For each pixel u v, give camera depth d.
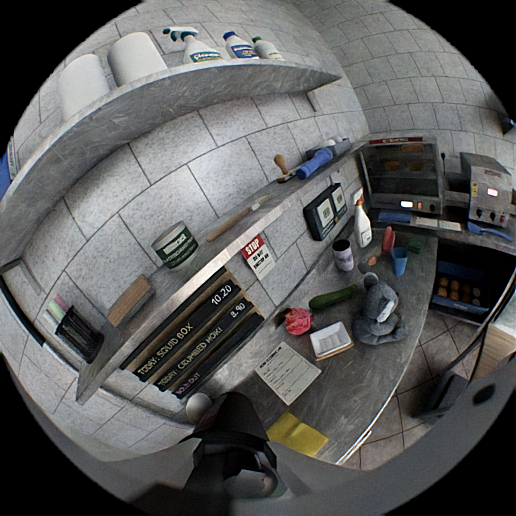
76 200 0.216
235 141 0.433
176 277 0.273
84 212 0.237
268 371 0.520
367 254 0.726
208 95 0.283
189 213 0.405
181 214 0.393
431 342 0.824
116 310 0.220
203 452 0.057
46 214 0.155
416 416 0.454
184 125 0.336
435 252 0.515
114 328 0.242
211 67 0.171
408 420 0.512
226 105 0.383
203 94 0.266
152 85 0.137
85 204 0.235
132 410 0.330
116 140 0.213
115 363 0.172
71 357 0.213
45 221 0.161
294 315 0.548
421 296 0.441
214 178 0.424
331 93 0.657
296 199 0.342
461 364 0.514
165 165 0.339
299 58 0.479
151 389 0.384
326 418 0.322
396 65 0.415
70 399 0.165
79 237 0.238
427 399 0.537
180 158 0.357
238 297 0.527
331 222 0.696
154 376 0.381
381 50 0.380
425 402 0.530
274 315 0.628
